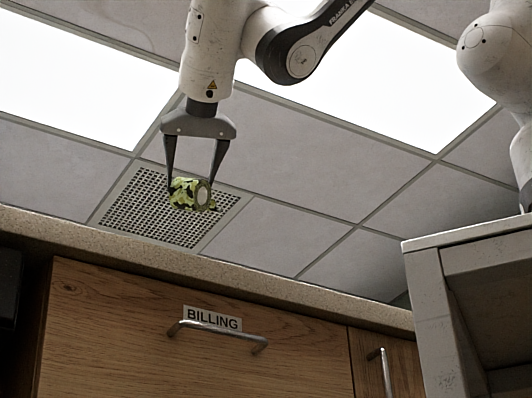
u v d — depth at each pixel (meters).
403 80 3.335
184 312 1.108
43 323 1.005
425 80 3.340
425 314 0.829
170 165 1.378
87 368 0.993
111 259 1.073
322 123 3.532
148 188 3.853
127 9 2.970
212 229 4.155
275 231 4.208
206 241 4.244
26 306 1.100
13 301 0.987
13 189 3.824
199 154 3.668
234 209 4.018
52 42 3.087
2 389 1.093
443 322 0.818
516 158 1.083
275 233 4.223
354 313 1.240
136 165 3.703
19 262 1.018
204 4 1.236
